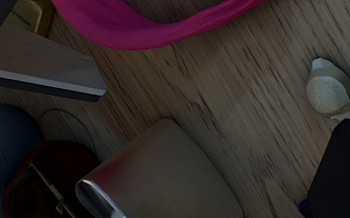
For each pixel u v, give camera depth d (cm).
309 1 28.6
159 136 35.1
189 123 36.3
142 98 37.7
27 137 43.8
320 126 31.2
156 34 29.1
